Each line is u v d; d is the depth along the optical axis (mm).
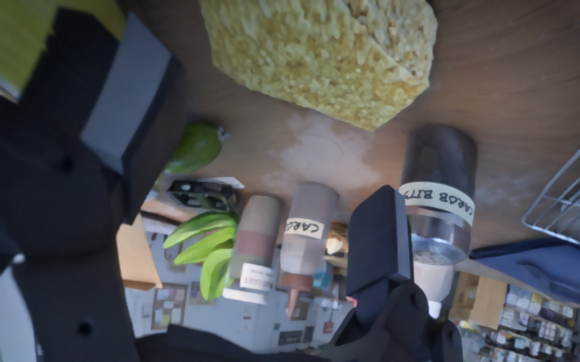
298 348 7617
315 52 84
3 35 61
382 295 75
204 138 168
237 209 457
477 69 98
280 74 96
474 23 86
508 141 133
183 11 103
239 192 364
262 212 362
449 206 150
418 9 81
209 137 170
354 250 89
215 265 491
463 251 163
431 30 85
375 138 182
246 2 76
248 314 4962
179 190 305
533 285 438
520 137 126
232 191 339
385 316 65
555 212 195
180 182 302
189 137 162
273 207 370
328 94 107
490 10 83
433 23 84
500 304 3012
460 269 578
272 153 233
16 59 62
